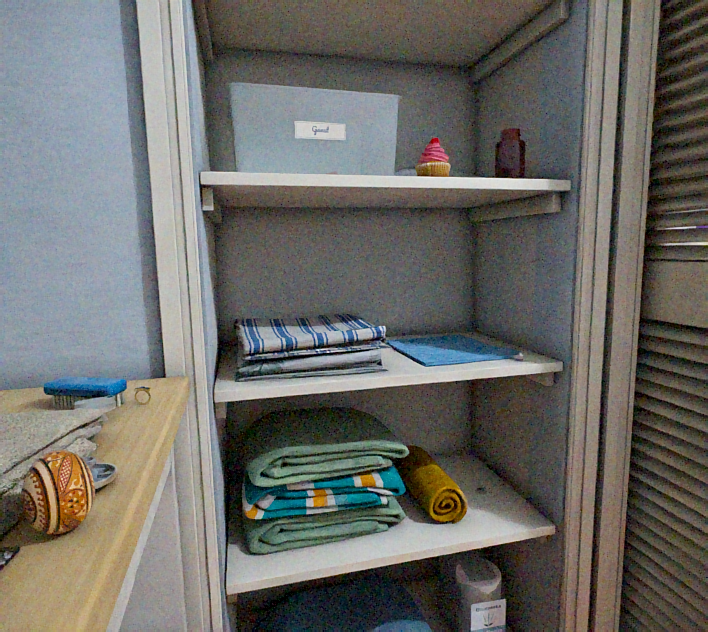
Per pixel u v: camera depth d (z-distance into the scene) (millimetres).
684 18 894
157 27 666
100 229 698
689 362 889
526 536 978
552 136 944
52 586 272
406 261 1242
